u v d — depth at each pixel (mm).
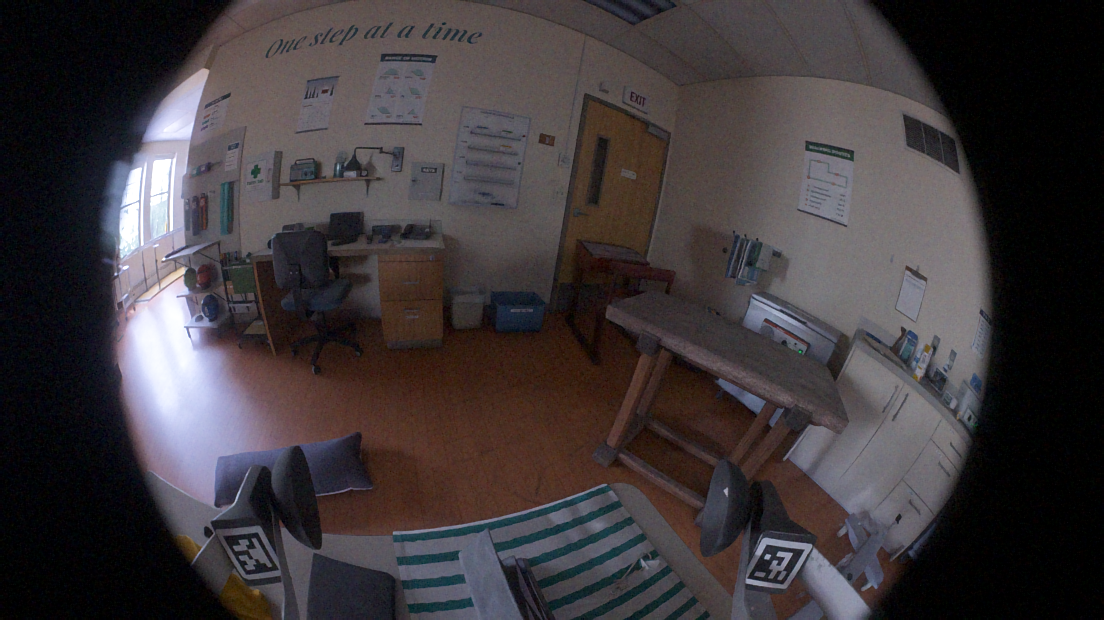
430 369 1618
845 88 655
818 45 517
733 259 1707
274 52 583
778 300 1469
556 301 2756
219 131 605
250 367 1033
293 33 586
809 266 1424
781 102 1286
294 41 649
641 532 262
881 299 859
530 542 242
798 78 1023
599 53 1805
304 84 955
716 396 1744
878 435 559
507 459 1124
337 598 93
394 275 1472
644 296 1210
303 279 1079
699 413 1586
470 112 1688
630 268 1828
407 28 1121
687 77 1985
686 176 2448
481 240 2195
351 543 171
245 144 870
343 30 861
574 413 1490
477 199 2022
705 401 1715
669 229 2752
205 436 435
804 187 1350
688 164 2397
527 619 125
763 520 52
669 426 1457
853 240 1044
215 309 1044
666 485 1000
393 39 1128
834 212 1154
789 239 1562
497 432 1268
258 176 1012
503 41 1488
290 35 579
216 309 1059
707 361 785
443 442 1133
